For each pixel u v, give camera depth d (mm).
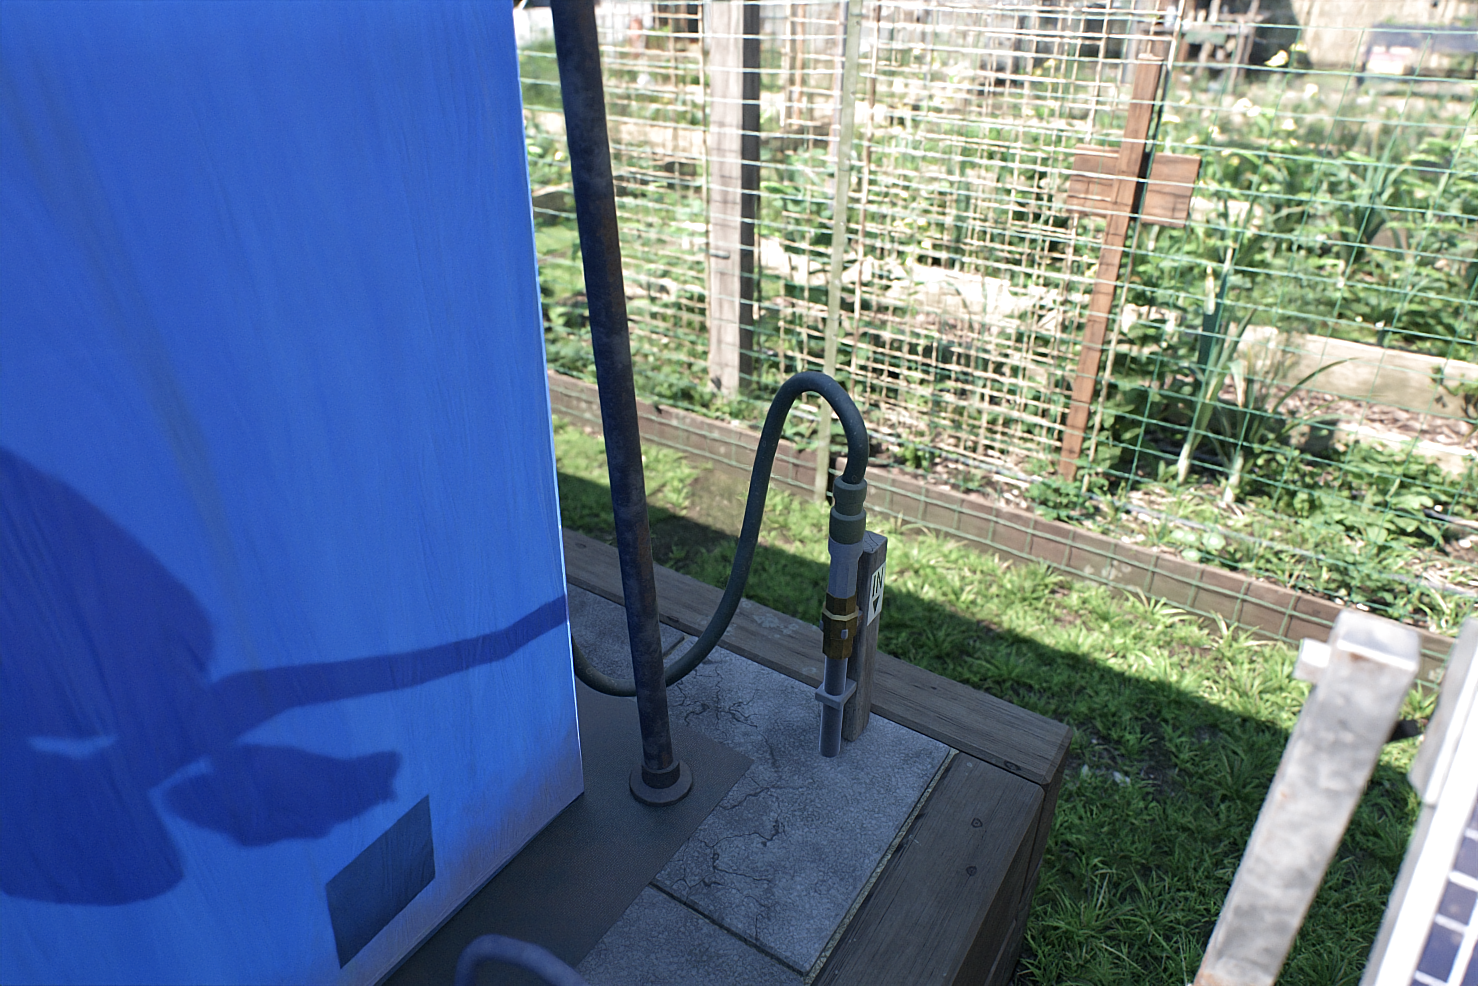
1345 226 4077
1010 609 2341
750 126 2739
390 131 679
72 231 523
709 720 1291
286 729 709
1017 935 1411
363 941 876
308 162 627
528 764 1038
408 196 704
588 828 1127
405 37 674
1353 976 1471
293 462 663
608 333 877
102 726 594
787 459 2816
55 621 556
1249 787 1815
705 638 1213
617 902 1040
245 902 726
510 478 881
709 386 3244
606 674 1370
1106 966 1481
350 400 691
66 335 530
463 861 984
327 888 795
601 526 2677
